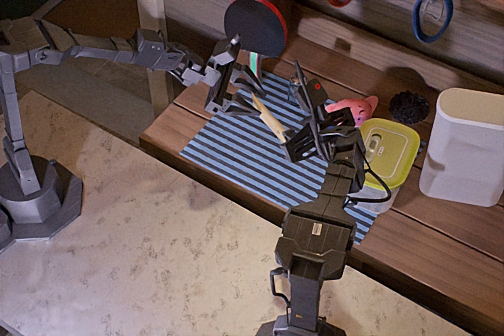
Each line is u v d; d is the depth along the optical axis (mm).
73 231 1627
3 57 1337
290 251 1074
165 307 1520
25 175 1530
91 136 1787
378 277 1713
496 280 1584
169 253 1595
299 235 1089
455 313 1644
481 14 1670
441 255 1620
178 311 1514
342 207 1182
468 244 1638
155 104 2677
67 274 1564
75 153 1756
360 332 1489
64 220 1633
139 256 1591
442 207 1695
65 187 1686
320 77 1936
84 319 1503
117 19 3347
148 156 1752
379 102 1892
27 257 1587
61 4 3406
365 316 1510
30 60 1346
